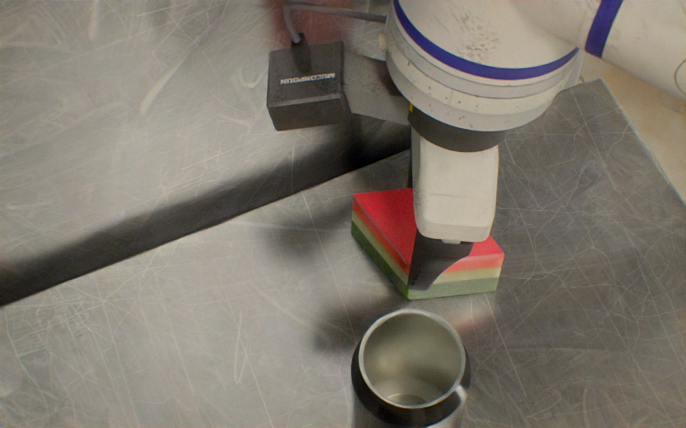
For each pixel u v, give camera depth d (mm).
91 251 820
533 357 781
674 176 1888
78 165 732
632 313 796
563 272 810
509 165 850
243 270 812
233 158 798
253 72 728
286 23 639
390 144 870
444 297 802
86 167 738
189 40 678
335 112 656
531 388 771
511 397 769
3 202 732
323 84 653
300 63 657
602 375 775
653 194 838
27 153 702
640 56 533
